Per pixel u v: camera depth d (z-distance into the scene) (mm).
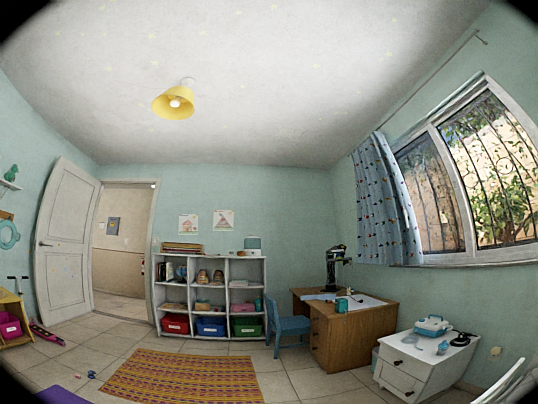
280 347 1166
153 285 1480
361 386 624
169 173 2186
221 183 2250
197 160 2211
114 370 539
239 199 2220
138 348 967
